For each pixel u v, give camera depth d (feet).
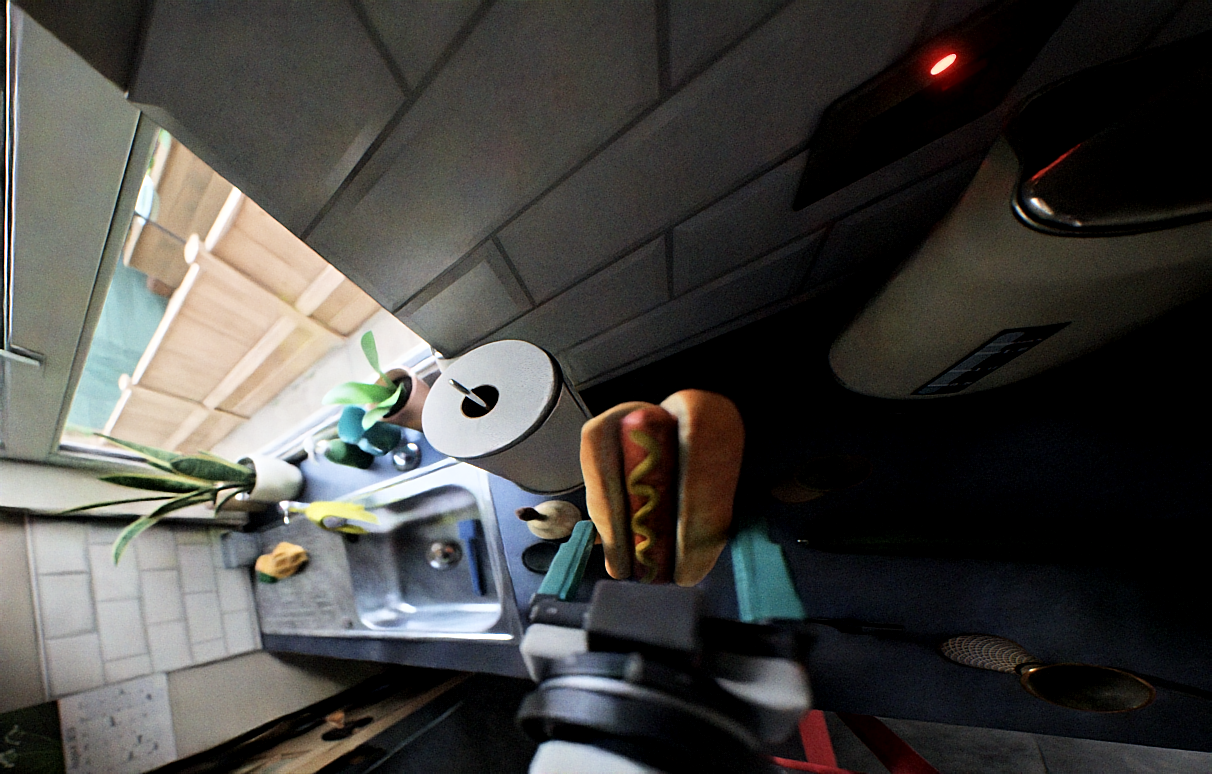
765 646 0.368
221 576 3.848
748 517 0.590
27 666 2.636
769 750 2.693
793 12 0.555
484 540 2.677
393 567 3.272
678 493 0.550
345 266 0.910
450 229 0.840
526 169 0.730
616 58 0.581
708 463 0.501
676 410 0.504
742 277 1.098
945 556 1.030
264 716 3.926
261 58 0.537
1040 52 0.633
